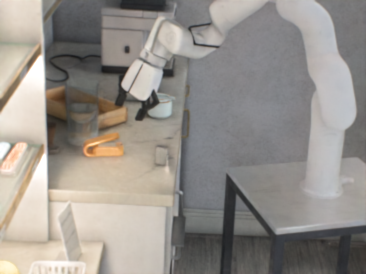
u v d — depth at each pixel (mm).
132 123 2803
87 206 2324
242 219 4002
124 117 2794
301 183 2461
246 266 3771
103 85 3148
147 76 2452
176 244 2408
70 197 2313
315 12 2187
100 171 2434
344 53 3705
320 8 2195
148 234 2359
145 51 2445
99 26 3653
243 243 3964
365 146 3878
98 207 2325
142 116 2488
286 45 3689
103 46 3241
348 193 2440
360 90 3772
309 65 2269
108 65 3272
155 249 2378
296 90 3770
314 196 2398
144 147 2618
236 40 3679
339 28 3661
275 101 3790
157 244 2372
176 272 3690
